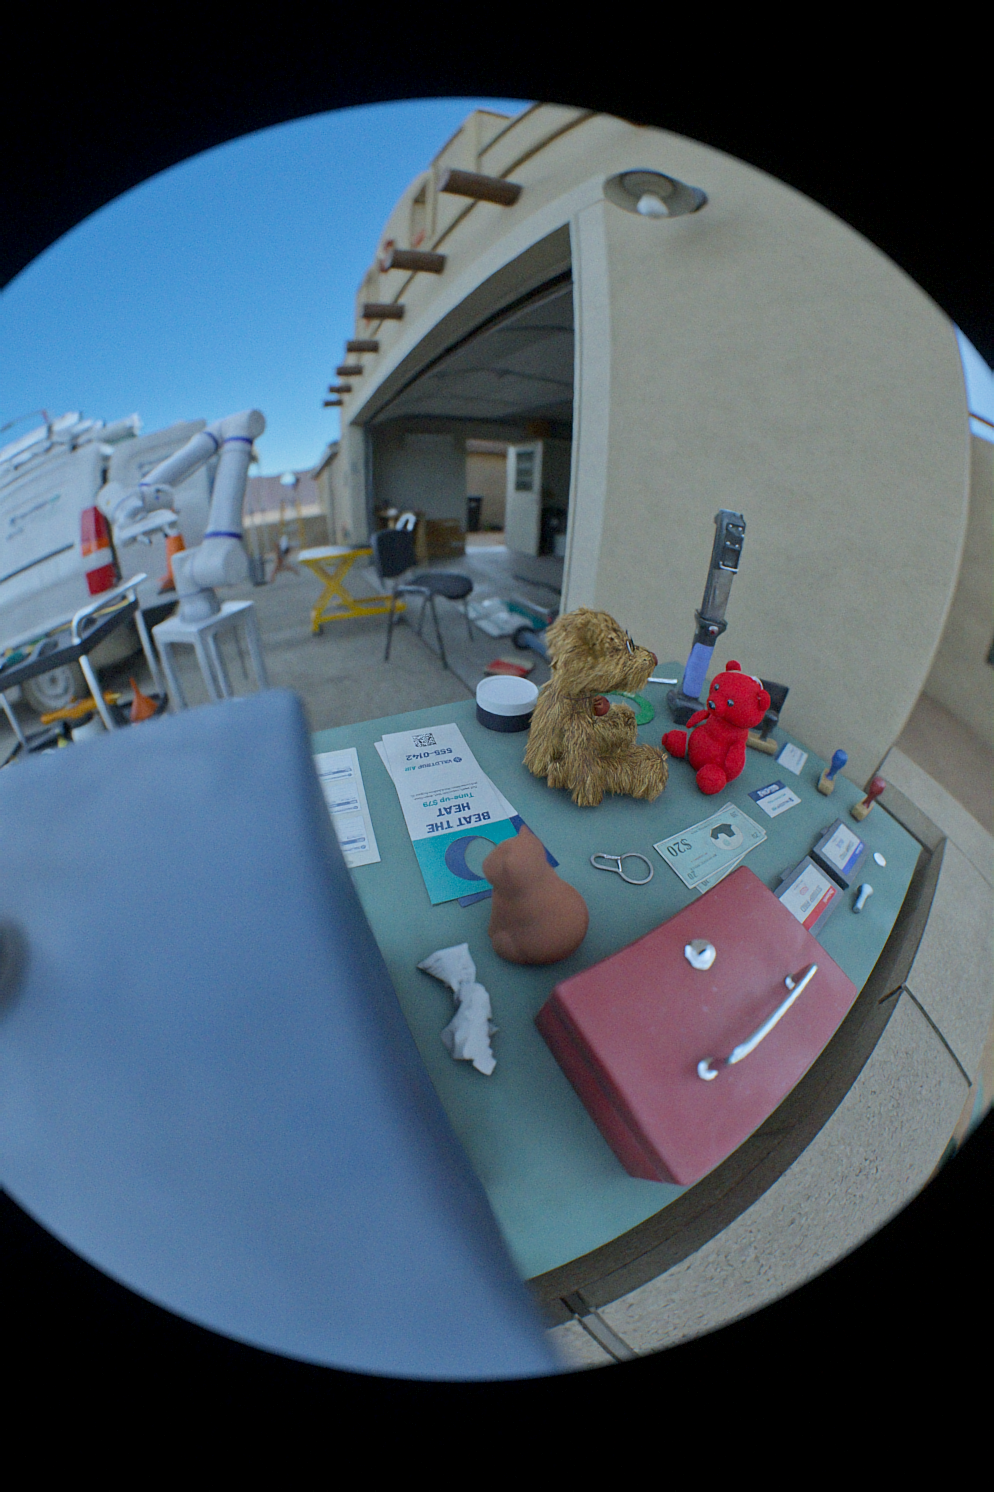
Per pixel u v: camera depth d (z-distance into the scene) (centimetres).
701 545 69.5
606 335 62.1
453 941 30.8
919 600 29.5
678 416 59.6
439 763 50.2
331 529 745.4
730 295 29.2
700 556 70.8
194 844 8.0
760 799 43.8
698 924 22.6
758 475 50.0
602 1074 15.7
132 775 9.9
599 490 91.0
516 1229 10.9
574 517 104.5
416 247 108.3
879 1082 9.9
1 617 131.8
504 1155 16.0
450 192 40.1
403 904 33.8
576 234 43.1
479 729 57.0
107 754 10.8
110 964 5.0
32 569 133.8
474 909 33.5
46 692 179.4
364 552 265.7
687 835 39.6
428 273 116.5
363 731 56.3
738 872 25.8
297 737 12.0
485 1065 21.2
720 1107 11.9
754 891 24.1
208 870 7.5
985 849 23.0
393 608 227.8
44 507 122.0
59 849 7.1
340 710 199.0
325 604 282.5
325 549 284.0
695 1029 16.5
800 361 28.1
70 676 185.0
